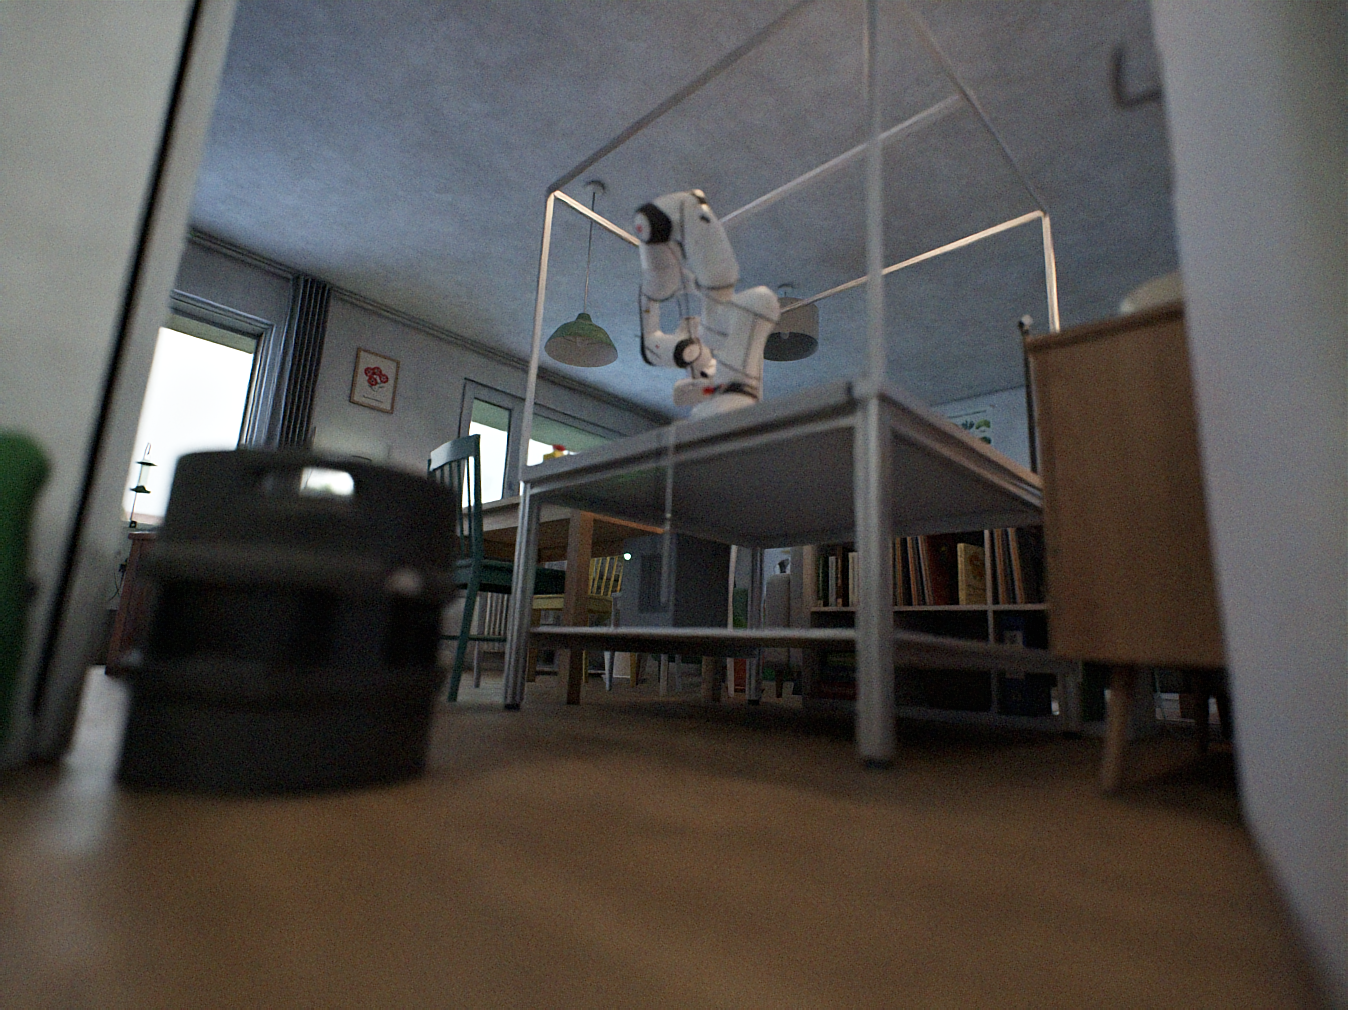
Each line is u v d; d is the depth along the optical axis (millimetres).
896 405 1359
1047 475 1195
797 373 5638
